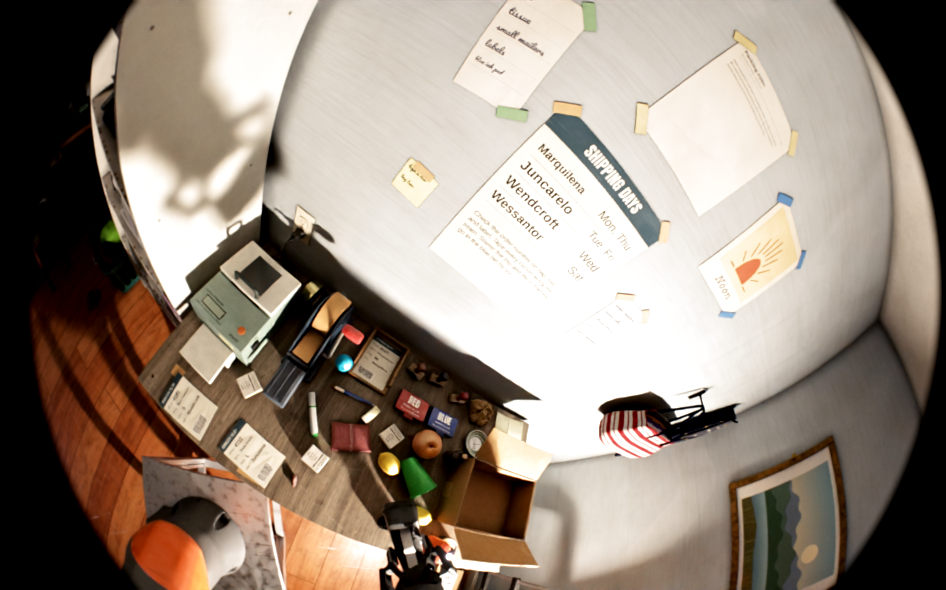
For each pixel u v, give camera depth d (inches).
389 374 29.72
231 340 16.57
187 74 4.96
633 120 12.65
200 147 9.90
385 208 21.28
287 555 25.96
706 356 22.96
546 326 25.74
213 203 14.74
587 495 42.07
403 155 17.84
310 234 25.18
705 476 26.75
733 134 10.44
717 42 7.07
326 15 10.48
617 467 41.71
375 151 17.98
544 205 18.00
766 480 17.30
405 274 25.79
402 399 28.81
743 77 7.67
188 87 5.70
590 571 28.45
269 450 17.29
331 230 24.34
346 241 24.83
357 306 31.54
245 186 17.83
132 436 14.54
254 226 23.32
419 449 25.29
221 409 15.85
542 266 21.36
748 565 10.16
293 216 24.30
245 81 9.72
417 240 22.74
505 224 19.75
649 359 25.32
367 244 24.42
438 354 33.68
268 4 5.93
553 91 12.92
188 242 13.74
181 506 8.40
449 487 25.65
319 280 27.48
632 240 17.79
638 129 12.84
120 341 19.26
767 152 9.86
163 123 5.54
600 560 29.11
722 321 19.67
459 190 18.84
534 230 19.48
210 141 10.50
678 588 15.65
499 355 30.62
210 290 16.61
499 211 19.16
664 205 15.43
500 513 28.01
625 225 17.24
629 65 10.49
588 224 18.02
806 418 16.74
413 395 29.96
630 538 28.81
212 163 12.05
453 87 13.97
